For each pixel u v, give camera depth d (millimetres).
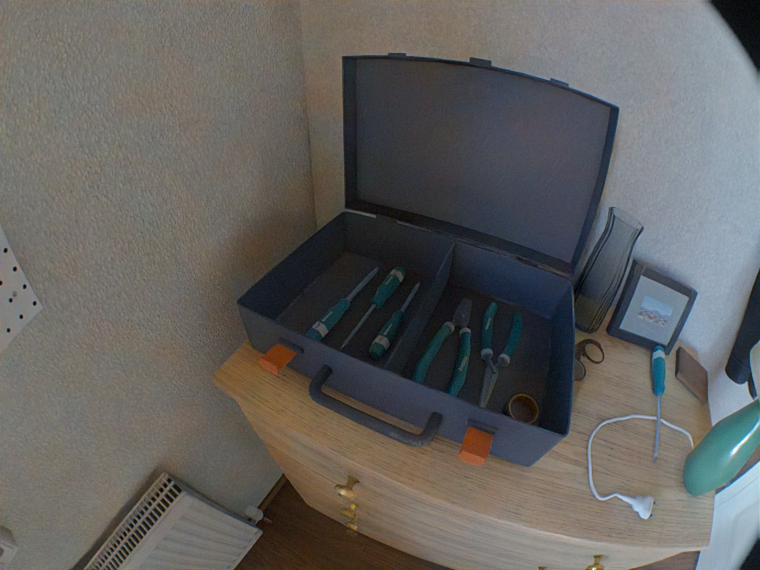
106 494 379
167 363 483
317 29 434
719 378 313
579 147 308
